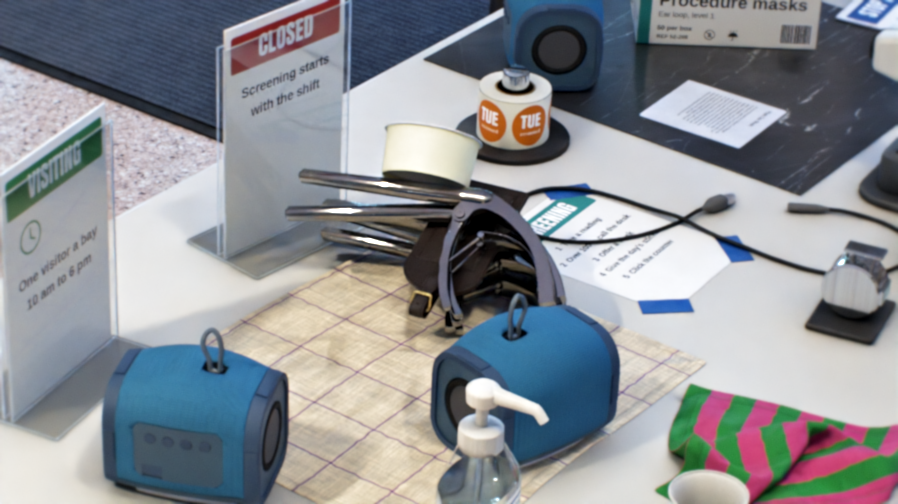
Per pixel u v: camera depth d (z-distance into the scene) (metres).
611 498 1.947
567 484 1.960
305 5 2.186
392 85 2.542
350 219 2.173
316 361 2.095
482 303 2.185
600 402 1.983
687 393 2.071
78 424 2.005
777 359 2.127
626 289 2.216
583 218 2.322
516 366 1.927
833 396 2.082
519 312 1.980
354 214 2.170
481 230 2.152
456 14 4.433
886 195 2.364
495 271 2.159
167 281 2.198
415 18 4.412
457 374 1.951
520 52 2.510
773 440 1.985
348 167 2.390
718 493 1.887
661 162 2.423
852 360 2.131
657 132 2.472
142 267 2.217
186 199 2.325
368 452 1.986
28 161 1.923
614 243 2.284
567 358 1.943
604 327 2.159
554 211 2.331
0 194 1.901
